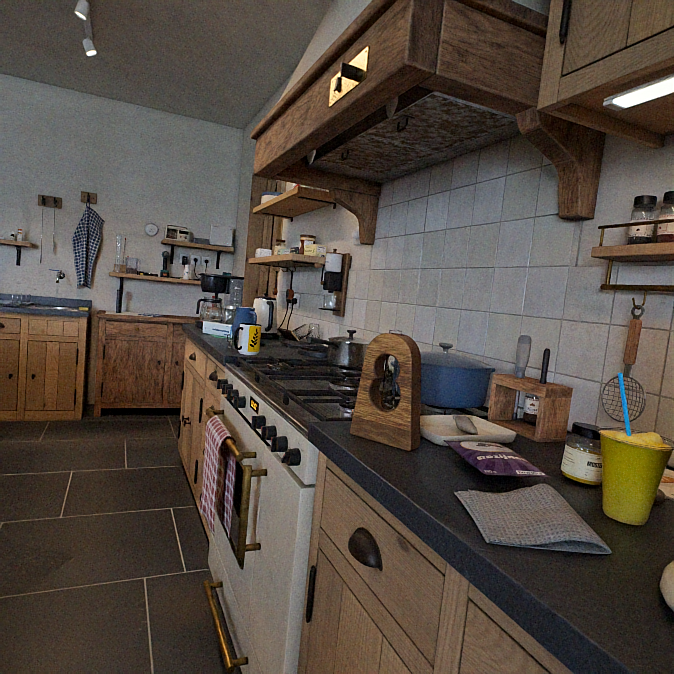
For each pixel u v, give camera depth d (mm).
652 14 689
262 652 1212
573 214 1126
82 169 4135
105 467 2983
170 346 4182
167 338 4165
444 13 915
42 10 2833
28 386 3702
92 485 2713
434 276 1678
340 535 917
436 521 609
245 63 3252
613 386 1057
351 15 1318
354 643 844
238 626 1433
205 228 4592
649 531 638
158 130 4334
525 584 484
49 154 4028
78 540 2146
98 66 3527
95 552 2067
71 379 3814
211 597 1562
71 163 4098
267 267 4321
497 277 1399
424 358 1259
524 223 1317
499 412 1171
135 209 4334
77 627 1623
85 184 4157
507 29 974
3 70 3771
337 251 2467
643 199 978
